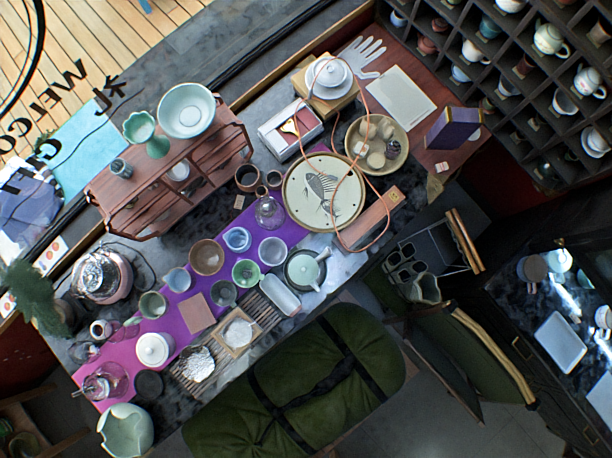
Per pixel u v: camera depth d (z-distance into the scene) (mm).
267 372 1438
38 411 2047
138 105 1317
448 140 1323
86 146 1300
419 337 1734
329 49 1473
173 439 2039
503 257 1491
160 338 1158
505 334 1557
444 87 1451
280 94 1356
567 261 1272
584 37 812
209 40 1345
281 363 1433
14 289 922
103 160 1294
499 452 2025
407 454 2031
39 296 951
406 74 1456
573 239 1102
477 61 1284
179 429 2046
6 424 1630
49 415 2045
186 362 1236
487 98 1394
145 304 1242
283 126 1288
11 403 1640
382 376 1412
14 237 1250
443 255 2155
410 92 1444
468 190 2157
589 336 1332
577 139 1102
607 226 929
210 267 1273
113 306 1274
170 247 1296
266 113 1348
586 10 735
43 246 1235
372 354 1414
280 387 1412
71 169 1291
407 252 1704
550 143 1178
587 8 729
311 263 1201
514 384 1985
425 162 1416
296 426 1392
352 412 1406
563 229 1191
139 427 1088
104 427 1149
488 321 1617
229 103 1306
